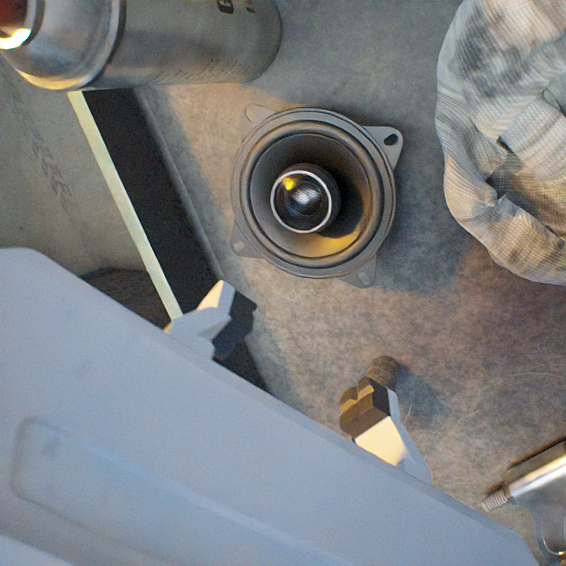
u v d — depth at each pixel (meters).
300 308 0.372
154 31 0.186
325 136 0.271
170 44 0.201
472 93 0.231
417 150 0.299
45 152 1.440
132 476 0.091
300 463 0.118
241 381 0.125
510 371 0.329
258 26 0.267
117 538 0.081
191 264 0.365
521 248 0.265
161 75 0.218
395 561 0.115
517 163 0.270
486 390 0.341
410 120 0.293
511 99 0.230
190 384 0.113
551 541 0.336
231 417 0.114
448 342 0.339
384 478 0.134
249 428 0.115
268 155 0.288
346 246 0.291
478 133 0.267
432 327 0.339
